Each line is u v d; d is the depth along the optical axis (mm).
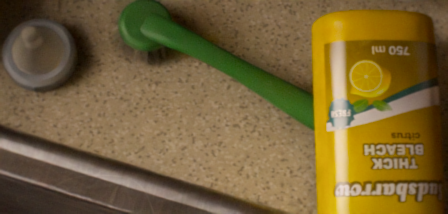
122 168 759
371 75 688
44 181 757
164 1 807
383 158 681
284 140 772
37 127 773
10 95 781
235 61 755
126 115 777
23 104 779
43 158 763
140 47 761
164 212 751
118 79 786
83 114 777
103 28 799
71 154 763
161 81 786
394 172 681
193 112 778
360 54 690
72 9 804
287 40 798
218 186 760
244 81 754
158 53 774
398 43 694
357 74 689
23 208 842
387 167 681
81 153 763
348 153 684
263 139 772
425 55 701
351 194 679
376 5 808
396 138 685
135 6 766
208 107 779
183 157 767
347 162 683
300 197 758
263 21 803
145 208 752
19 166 761
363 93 687
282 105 756
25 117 776
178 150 768
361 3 808
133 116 777
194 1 807
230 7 806
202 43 755
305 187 760
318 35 714
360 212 676
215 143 770
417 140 688
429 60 703
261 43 797
